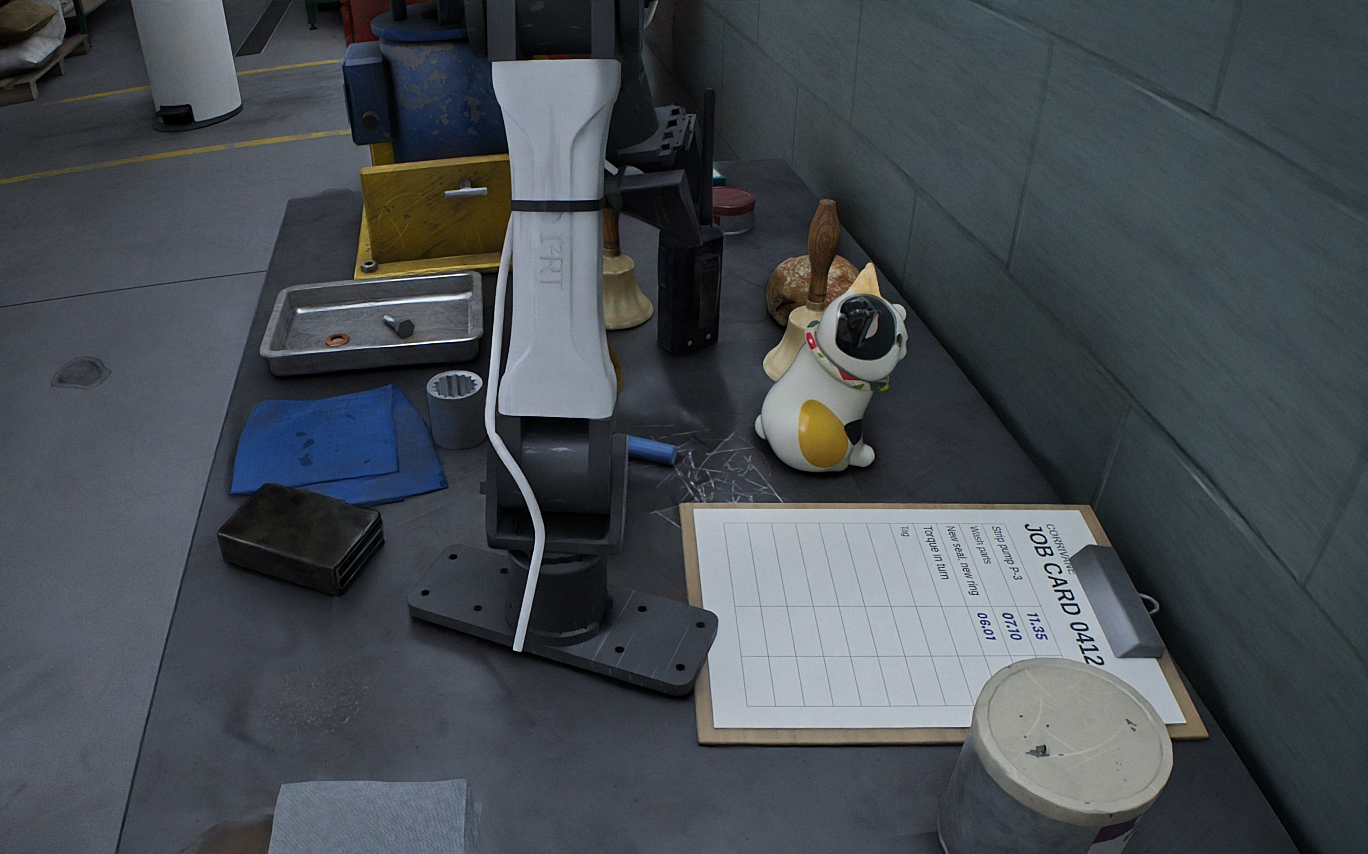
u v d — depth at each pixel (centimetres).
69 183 346.1
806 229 114.0
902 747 58.1
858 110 121.8
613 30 48.9
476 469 82.7
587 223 53.6
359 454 85.0
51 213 323.3
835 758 58.0
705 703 61.6
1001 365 94.6
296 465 84.6
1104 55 69.9
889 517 73.1
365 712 64.0
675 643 64.0
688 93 213.2
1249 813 51.3
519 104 51.6
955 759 57.0
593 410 57.5
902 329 71.4
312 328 103.0
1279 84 52.3
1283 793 58.8
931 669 61.7
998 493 75.0
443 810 55.5
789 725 59.5
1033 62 80.2
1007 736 47.0
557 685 64.4
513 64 50.8
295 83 418.4
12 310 265.8
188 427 209.7
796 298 93.8
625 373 92.2
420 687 65.2
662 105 242.1
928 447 80.2
